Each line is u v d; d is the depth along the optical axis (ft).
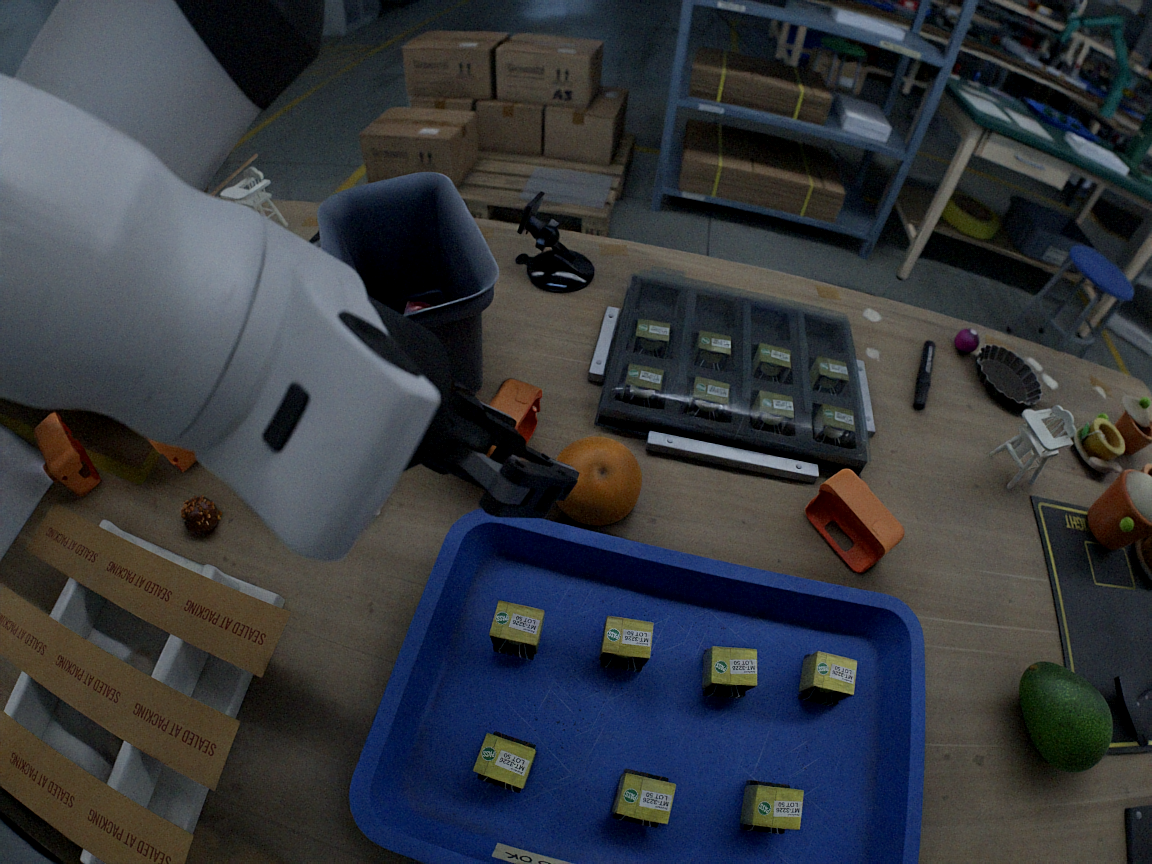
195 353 0.440
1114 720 1.083
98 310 0.354
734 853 0.966
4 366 0.318
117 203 0.350
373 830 0.885
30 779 0.738
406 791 1.013
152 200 0.386
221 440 0.512
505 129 6.888
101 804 0.752
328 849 0.922
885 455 1.645
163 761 0.838
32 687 0.881
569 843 0.975
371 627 1.243
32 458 1.417
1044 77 8.766
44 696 0.915
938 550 1.442
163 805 0.878
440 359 0.755
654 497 1.515
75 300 0.334
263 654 1.009
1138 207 10.829
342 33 12.868
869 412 1.700
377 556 1.358
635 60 11.525
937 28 8.781
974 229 6.402
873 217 7.703
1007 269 7.302
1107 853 0.861
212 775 0.842
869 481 1.582
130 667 0.941
